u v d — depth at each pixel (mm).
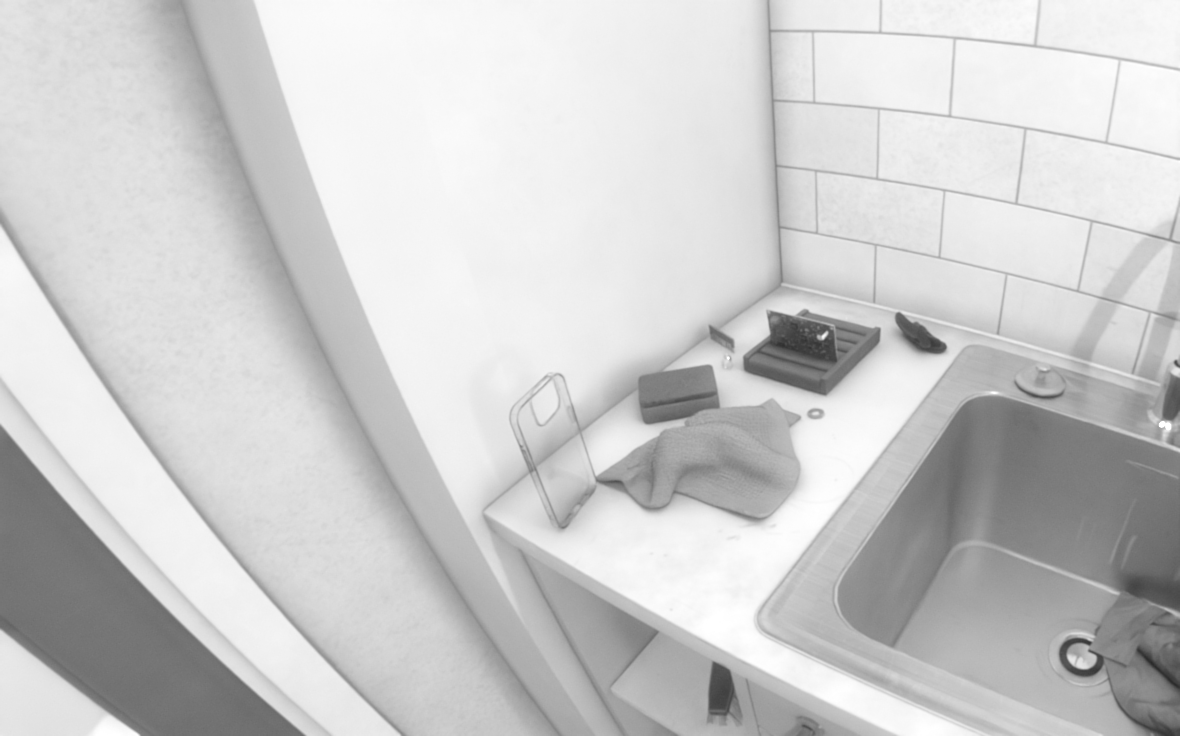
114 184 344
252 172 429
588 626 833
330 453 625
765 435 711
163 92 351
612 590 566
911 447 712
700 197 787
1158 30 561
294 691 626
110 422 388
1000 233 805
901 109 760
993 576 896
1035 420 791
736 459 647
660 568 583
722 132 774
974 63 680
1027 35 631
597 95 582
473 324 558
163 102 355
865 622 678
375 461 684
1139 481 762
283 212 437
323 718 671
